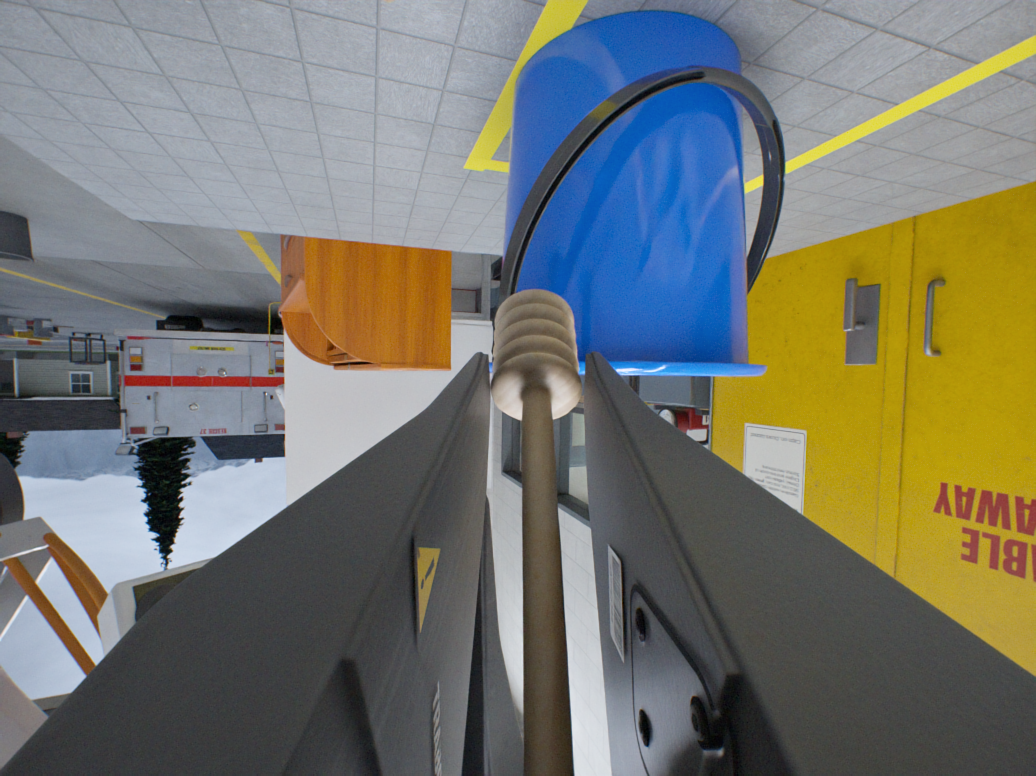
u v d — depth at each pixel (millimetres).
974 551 884
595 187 349
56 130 526
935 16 344
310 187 678
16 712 210
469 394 77
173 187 685
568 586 3654
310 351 2243
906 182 634
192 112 486
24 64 412
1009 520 837
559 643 64
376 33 369
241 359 7418
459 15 349
